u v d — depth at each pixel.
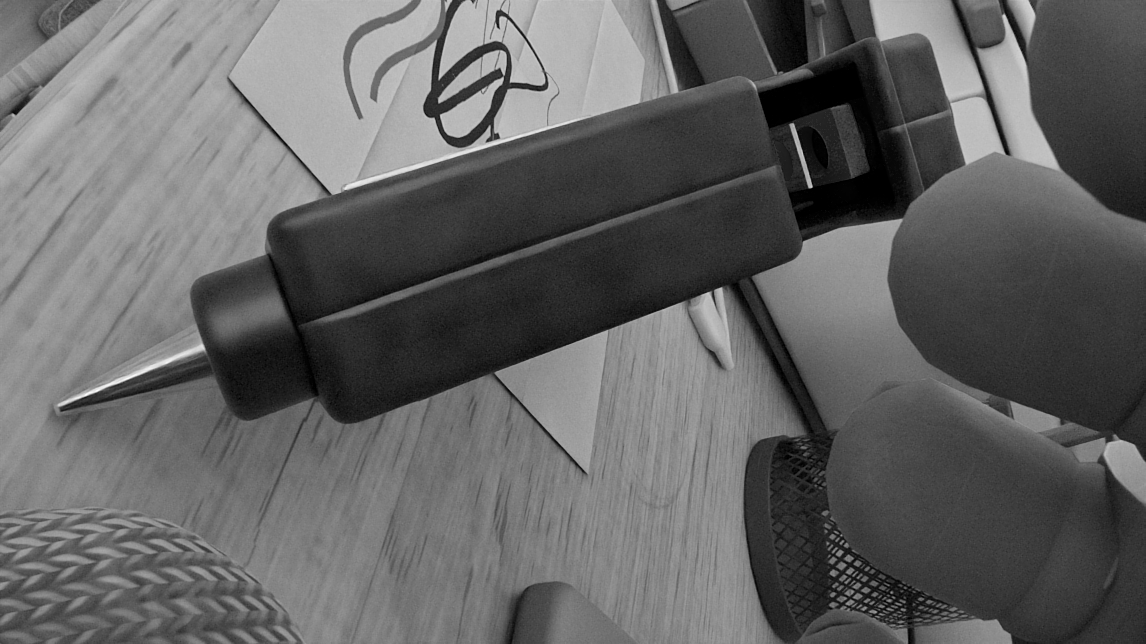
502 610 0.176
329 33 0.166
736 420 0.337
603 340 0.245
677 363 0.294
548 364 0.215
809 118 0.137
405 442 0.162
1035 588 0.063
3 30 0.851
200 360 0.104
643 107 0.113
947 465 0.066
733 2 0.339
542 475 0.202
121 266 0.115
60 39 0.705
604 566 0.218
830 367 0.391
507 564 0.182
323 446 0.143
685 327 0.309
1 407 0.095
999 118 0.334
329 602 0.136
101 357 0.109
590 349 0.237
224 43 0.141
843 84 0.154
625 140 0.111
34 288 0.103
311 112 0.157
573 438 0.217
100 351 0.110
